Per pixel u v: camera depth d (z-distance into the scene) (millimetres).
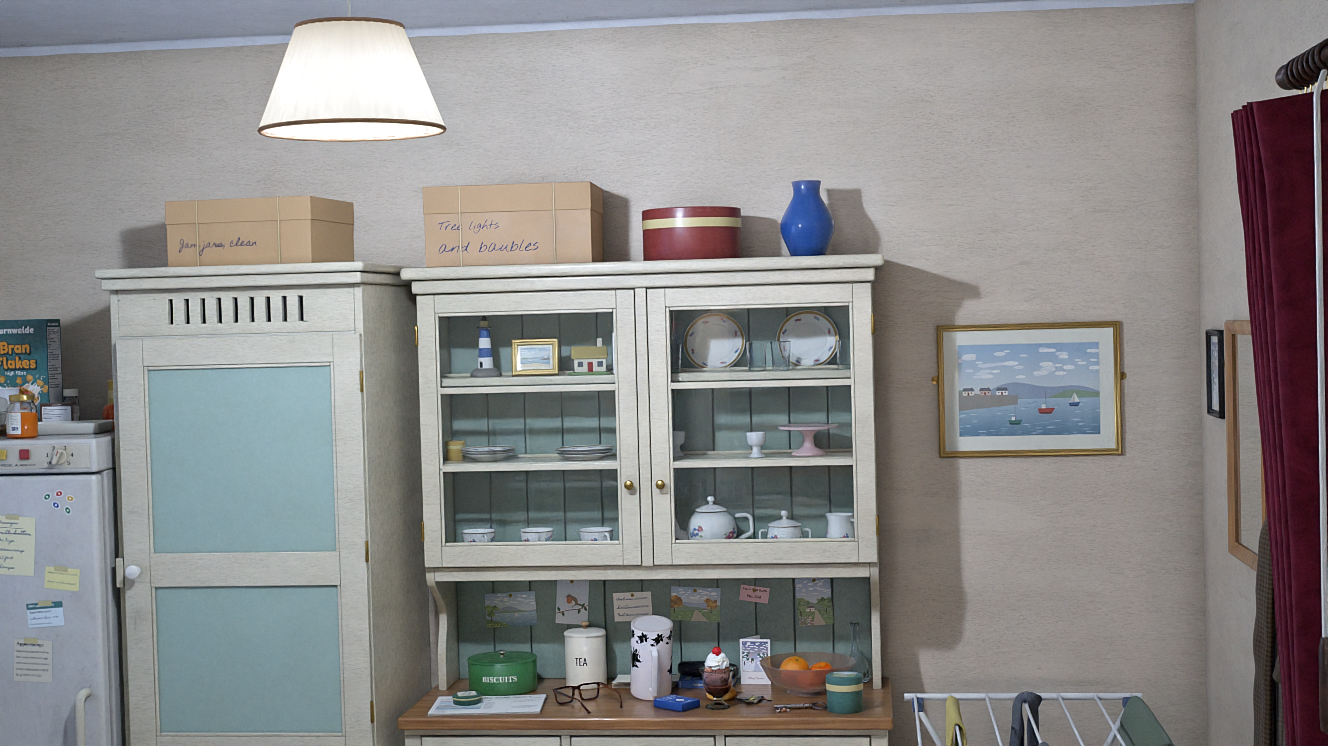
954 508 4640
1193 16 4532
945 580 4648
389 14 4521
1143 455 4581
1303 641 2540
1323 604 2487
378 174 4785
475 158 4753
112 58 4858
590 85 4712
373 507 4283
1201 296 4522
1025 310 4603
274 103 3166
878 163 4633
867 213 4641
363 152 4787
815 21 4640
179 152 4845
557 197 4433
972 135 4604
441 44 4754
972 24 4595
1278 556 2643
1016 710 4081
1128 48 4552
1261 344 2639
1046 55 4576
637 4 4472
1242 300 4023
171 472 4281
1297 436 2514
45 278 4900
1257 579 3422
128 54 4853
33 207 4897
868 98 4631
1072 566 4610
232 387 4257
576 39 4712
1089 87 4567
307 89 3122
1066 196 4582
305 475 4244
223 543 4272
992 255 4608
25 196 4899
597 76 4709
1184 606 4582
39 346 4705
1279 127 2500
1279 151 2499
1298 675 2550
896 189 4630
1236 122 2648
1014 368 4607
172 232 4444
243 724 4281
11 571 4273
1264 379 2640
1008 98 4590
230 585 4266
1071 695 4136
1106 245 4575
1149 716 3828
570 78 4717
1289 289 2502
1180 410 4567
